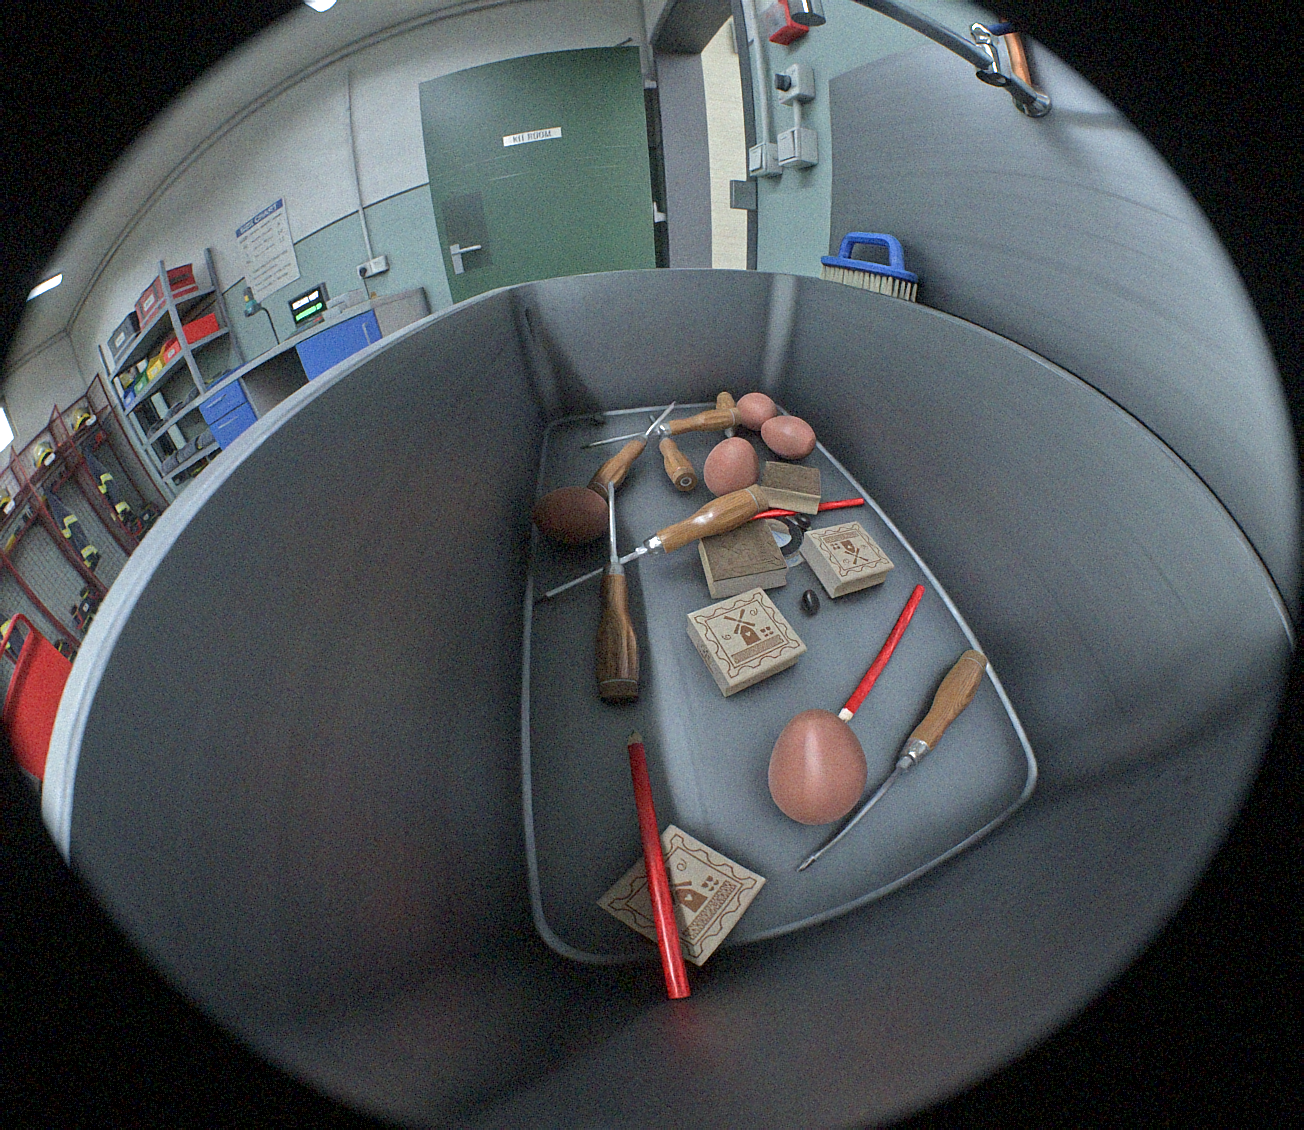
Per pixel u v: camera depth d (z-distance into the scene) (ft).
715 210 4.767
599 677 0.792
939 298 0.898
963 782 0.536
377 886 0.202
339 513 0.349
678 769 0.690
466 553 0.709
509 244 4.080
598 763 0.708
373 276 4.182
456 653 0.580
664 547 1.010
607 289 1.449
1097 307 0.303
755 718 0.759
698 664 0.874
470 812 0.445
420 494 0.555
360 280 4.146
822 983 0.187
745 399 1.592
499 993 0.200
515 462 1.186
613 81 2.082
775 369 1.798
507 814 0.556
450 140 2.479
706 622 0.857
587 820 0.613
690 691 0.824
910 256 0.926
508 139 2.701
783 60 0.623
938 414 0.866
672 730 0.757
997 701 0.656
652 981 0.289
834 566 0.950
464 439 0.773
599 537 1.221
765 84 0.889
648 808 0.555
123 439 3.308
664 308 1.548
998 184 0.355
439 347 0.653
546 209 3.741
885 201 0.866
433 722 0.449
